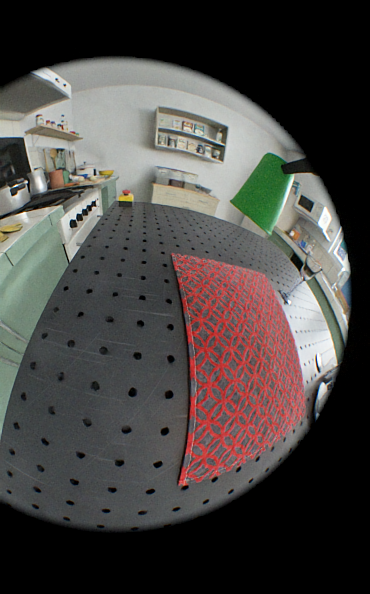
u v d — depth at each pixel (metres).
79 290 0.252
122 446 0.099
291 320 0.172
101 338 0.193
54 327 0.204
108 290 0.250
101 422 0.121
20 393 0.134
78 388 0.148
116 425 0.118
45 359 0.171
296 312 0.183
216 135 0.624
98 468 0.077
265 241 0.501
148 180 1.440
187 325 0.197
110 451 0.095
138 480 0.063
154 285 0.256
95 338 0.193
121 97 0.481
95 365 0.169
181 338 0.188
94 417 0.125
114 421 0.122
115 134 0.959
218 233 0.440
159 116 0.657
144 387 0.148
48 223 0.345
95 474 0.070
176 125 0.652
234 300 0.223
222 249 0.357
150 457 0.086
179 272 0.273
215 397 0.123
